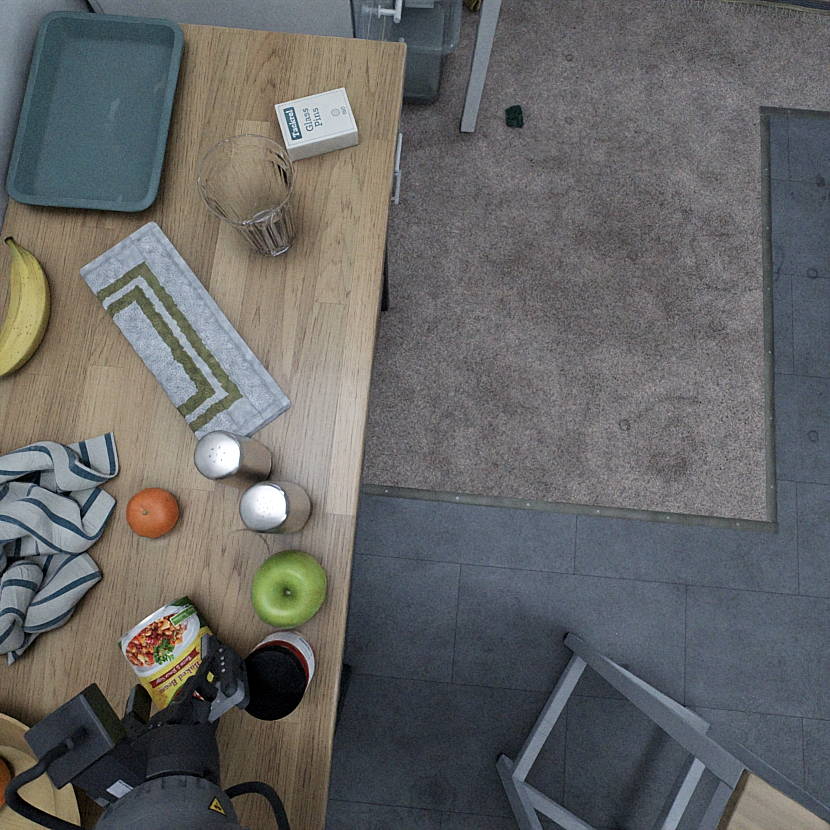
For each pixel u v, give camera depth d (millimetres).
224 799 378
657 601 1473
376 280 670
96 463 628
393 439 1540
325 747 583
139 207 651
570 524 1505
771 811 691
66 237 676
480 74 1455
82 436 636
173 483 628
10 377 647
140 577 610
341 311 663
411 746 1409
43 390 644
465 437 1542
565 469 1530
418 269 1623
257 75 715
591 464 1533
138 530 588
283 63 719
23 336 623
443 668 1441
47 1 725
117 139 694
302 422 641
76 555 603
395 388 1564
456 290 1613
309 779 578
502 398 1561
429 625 1459
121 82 708
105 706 376
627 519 1508
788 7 1780
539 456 1535
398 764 1402
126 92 706
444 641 1452
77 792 574
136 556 614
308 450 635
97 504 615
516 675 1440
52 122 698
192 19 791
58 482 581
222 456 502
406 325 1594
